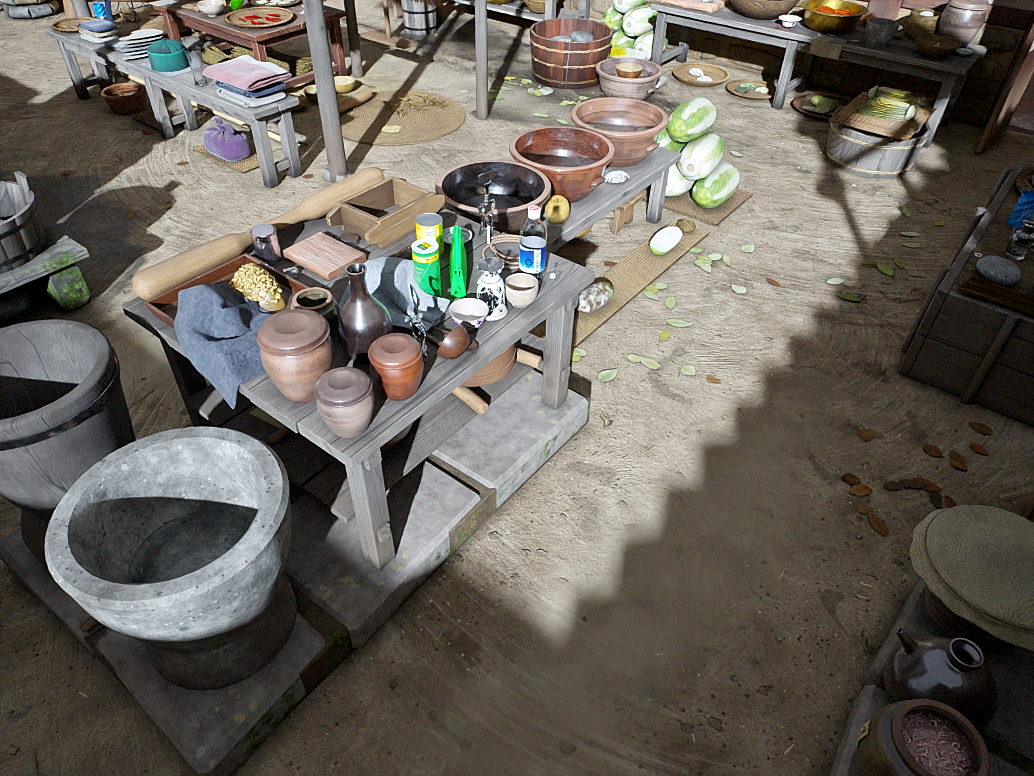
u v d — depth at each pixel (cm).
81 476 150.6
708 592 196.3
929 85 446.0
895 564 203.8
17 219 259.4
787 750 165.7
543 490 222.1
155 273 186.4
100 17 493.9
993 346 238.2
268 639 164.1
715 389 258.0
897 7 434.2
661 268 315.0
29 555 187.8
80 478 150.2
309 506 201.1
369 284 188.3
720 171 350.5
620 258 322.5
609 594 195.3
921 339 253.6
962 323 242.5
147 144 404.7
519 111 448.5
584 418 239.2
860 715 160.7
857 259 324.8
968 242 264.6
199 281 192.5
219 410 203.3
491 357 178.6
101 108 442.4
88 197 357.6
